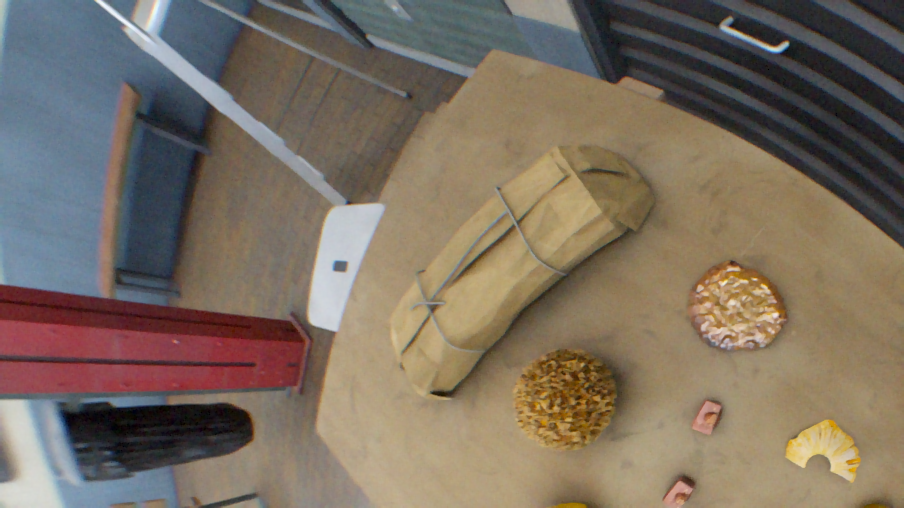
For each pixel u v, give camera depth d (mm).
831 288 295
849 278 293
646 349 307
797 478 334
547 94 234
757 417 321
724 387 315
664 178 269
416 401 312
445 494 338
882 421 322
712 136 258
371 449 324
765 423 322
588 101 241
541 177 200
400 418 316
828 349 308
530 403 236
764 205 277
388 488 337
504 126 241
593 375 255
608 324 301
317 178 590
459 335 240
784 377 313
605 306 297
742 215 279
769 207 278
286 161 450
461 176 253
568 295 294
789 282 294
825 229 282
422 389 253
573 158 205
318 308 352
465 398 313
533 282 246
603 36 387
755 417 321
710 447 327
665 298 297
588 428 266
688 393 316
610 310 298
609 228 247
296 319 891
